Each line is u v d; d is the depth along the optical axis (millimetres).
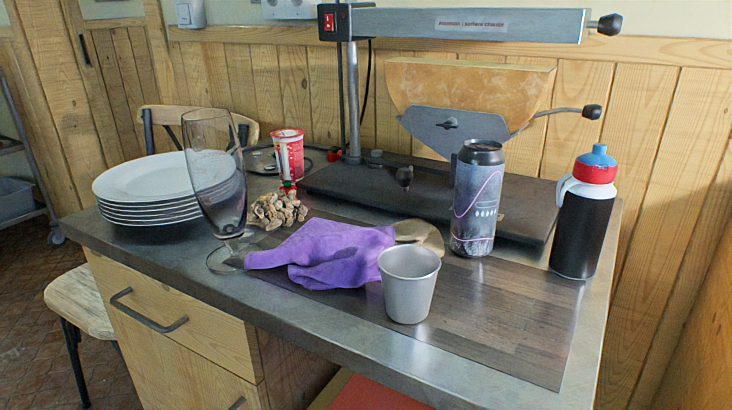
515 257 648
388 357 473
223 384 751
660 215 810
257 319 560
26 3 1735
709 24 665
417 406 784
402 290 486
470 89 736
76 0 1893
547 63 807
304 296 572
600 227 552
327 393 832
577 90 800
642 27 713
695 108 716
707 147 729
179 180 809
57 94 1915
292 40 1078
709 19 663
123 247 693
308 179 876
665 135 755
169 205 721
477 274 609
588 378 440
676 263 829
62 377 1470
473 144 611
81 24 1934
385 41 952
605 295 562
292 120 1189
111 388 1429
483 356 470
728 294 652
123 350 952
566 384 434
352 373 876
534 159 892
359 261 568
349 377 867
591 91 788
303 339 524
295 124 1189
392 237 647
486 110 736
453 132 772
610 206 543
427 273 535
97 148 2125
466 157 585
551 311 534
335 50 1031
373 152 916
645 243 844
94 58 2141
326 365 878
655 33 707
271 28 1096
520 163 911
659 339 905
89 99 2029
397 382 465
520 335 498
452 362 464
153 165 866
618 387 1001
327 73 1069
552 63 803
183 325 738
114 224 765
